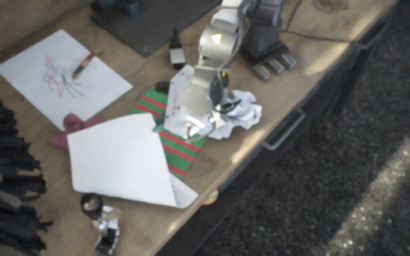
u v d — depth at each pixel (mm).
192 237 1626
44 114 1084
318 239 1875
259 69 1177
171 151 1038
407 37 2611
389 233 1907
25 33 1218
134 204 960
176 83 880
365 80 2403
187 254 1589
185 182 996
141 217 944
